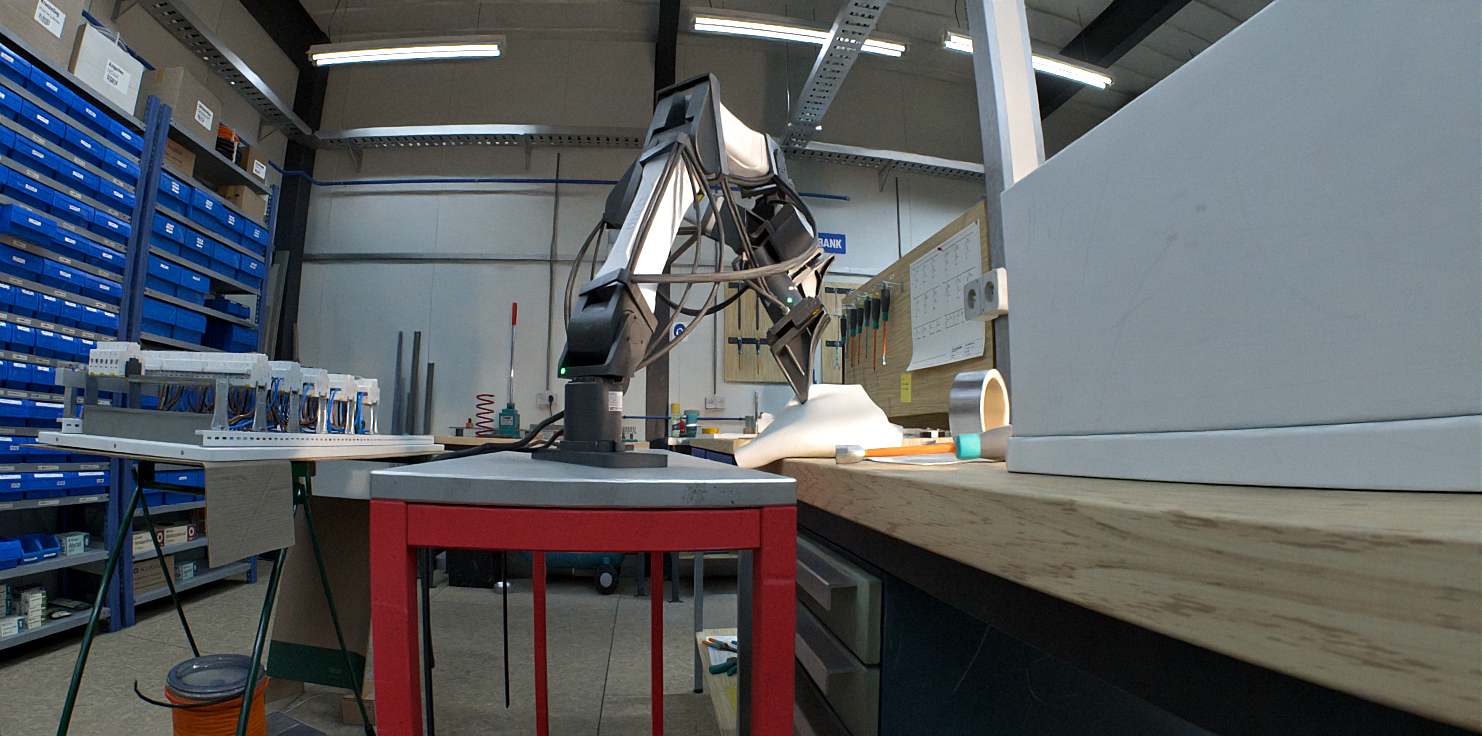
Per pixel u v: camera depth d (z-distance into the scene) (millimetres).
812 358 889
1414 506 108
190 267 2490
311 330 4048
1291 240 183
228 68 2887
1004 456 538
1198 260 235
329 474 3976
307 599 1876
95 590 1979
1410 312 132
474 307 4252
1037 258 370
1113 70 4461
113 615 1870
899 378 1898
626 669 2476
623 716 2020
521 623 3010
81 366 970
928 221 4826
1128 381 285
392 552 344
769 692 387
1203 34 3789
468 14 4118
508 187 4367
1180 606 164
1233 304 215
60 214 1615
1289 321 185
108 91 1828
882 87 4888
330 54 3482
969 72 4878
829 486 571
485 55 3755
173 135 2394
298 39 3782
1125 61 4307
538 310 4318
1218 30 3654
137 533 2119
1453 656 74
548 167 4424
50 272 1570
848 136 4794
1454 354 116
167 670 1703
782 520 400
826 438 748
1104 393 304
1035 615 323
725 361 4459
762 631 390
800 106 3833
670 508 397
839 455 570
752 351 4494
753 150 905
